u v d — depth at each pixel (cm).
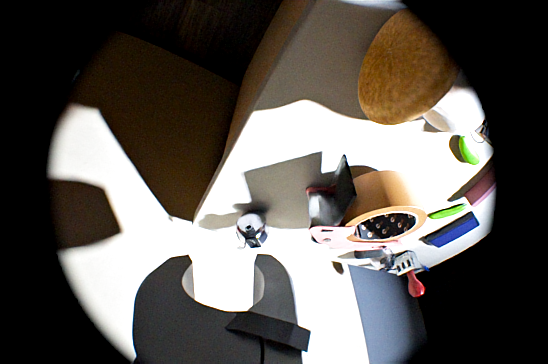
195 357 6.0
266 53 45.5
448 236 37.0
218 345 6.6
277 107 18.4
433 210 31.7
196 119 60.3
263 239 28.2
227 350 6.5
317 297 43.3
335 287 47.8
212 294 32.8
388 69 10.9
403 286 64.0
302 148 21.9
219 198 28.0
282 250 46.6
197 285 32.4
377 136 20.8
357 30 13.6
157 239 33.5
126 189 35.7
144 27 78.8
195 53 90.0
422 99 9.2
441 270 270.9
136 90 54.0
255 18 80.3
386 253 37.9
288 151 22.2
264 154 22.4
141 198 36.4
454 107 11.7
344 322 42.5
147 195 37.4
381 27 13.3
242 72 97.9
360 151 22.3
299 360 6.2
